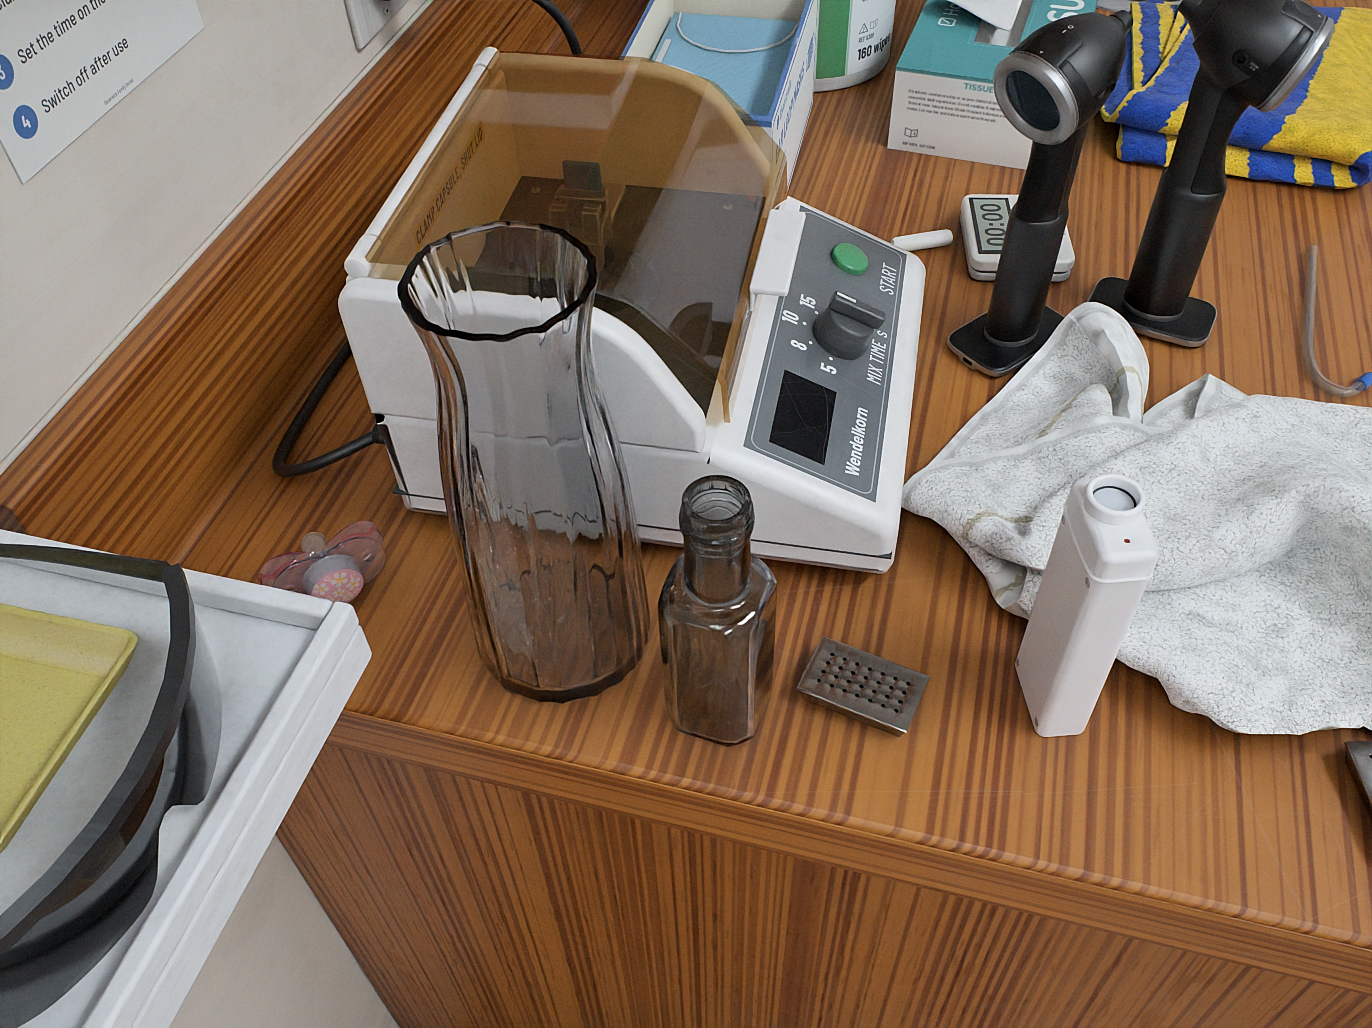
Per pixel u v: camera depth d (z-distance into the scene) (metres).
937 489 0.559
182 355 0.559
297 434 0.632
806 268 0.605
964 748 0.497
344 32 0.680
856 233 0.640
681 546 0.560
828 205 0.770
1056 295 0.700
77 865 0.309
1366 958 0.443
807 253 0.612
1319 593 0.509
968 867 0.474
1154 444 0.536
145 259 0.551
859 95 0.864
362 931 0.871
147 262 0.552
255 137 0.616
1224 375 0.648
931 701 0.513
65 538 0.504
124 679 0.405
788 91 0.714
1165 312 0.663
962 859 0.470
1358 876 0.454
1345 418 0.561
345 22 0.679
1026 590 0.525
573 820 0.625
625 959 0.763
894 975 0.663
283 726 0.378
